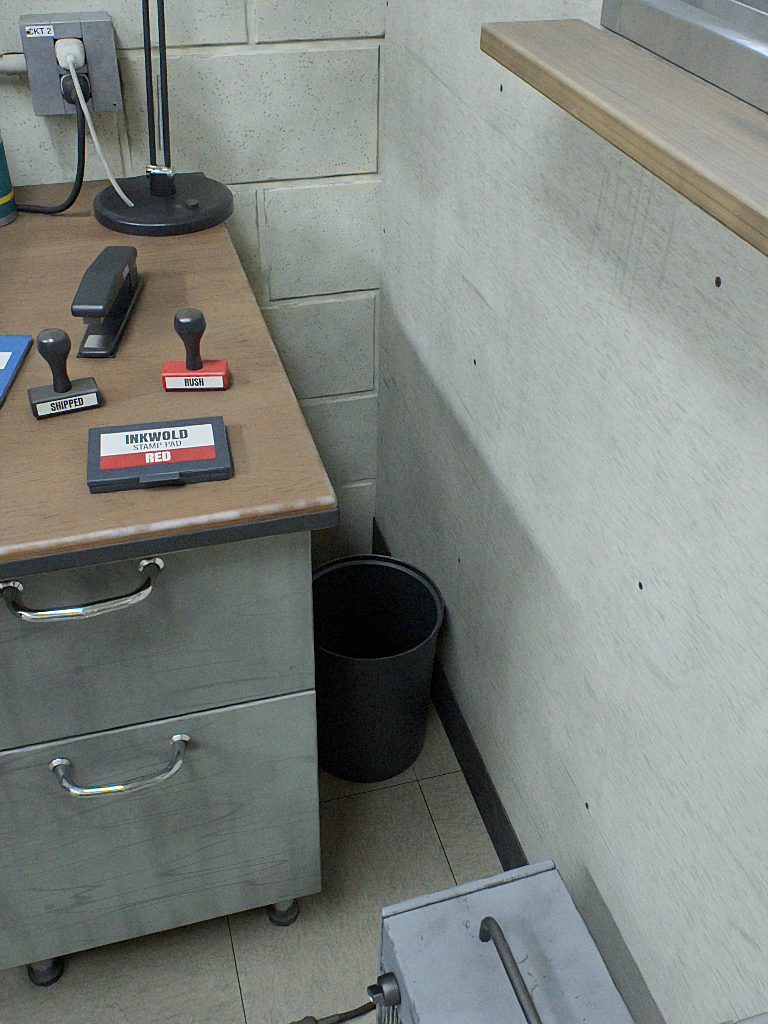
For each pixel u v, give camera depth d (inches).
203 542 30.43
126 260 39.47
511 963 35.15
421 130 48.27
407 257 53.76
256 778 39.97
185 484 31.24
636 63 27.05
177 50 49.44
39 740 35.29
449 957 37.09
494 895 39.11
